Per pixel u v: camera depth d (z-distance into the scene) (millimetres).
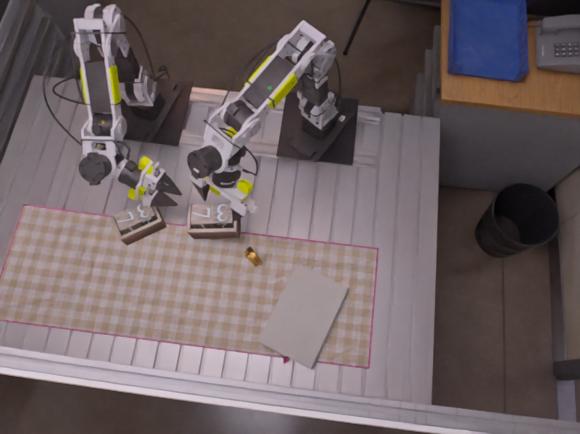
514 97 1628
